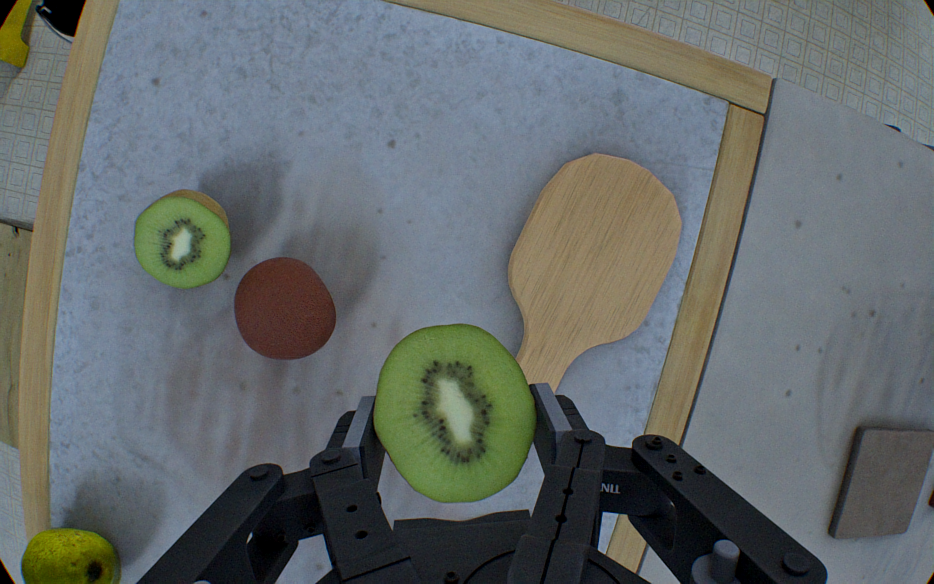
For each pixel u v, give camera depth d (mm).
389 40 276
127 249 279
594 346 293
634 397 310
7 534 1107
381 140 282
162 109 271
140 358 286
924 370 326
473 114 284
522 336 301
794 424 322
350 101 279
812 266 310
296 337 247
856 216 308
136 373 287
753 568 81
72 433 288
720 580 85
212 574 89
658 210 282
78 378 285
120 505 295
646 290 287
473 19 279
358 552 85
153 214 235
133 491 295
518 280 281
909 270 316
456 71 281
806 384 319
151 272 252
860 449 319
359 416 151
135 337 285
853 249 311
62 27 810
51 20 786
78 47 263
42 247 275
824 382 320
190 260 254
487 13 279
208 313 286
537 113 287
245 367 291
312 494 119
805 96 297
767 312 311
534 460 310
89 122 268
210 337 288
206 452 295
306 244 286
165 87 270
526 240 279
